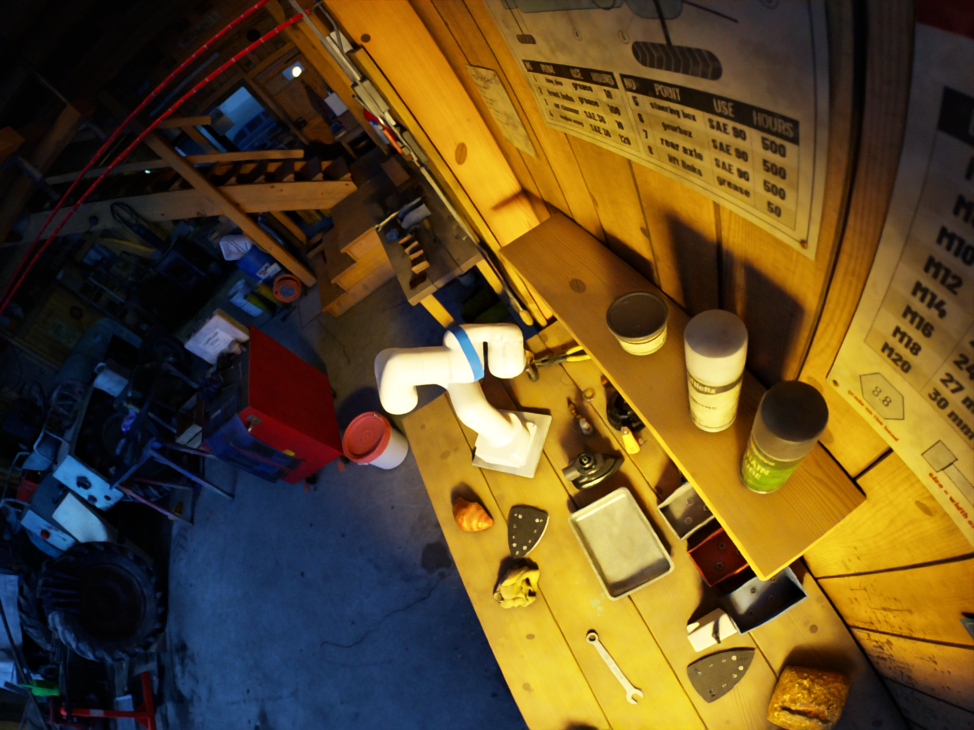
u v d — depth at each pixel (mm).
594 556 920
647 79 306
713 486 466
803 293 316
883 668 442
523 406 1250
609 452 1052
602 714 700
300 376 2613
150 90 2877
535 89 524
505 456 1087
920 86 103
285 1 1243
